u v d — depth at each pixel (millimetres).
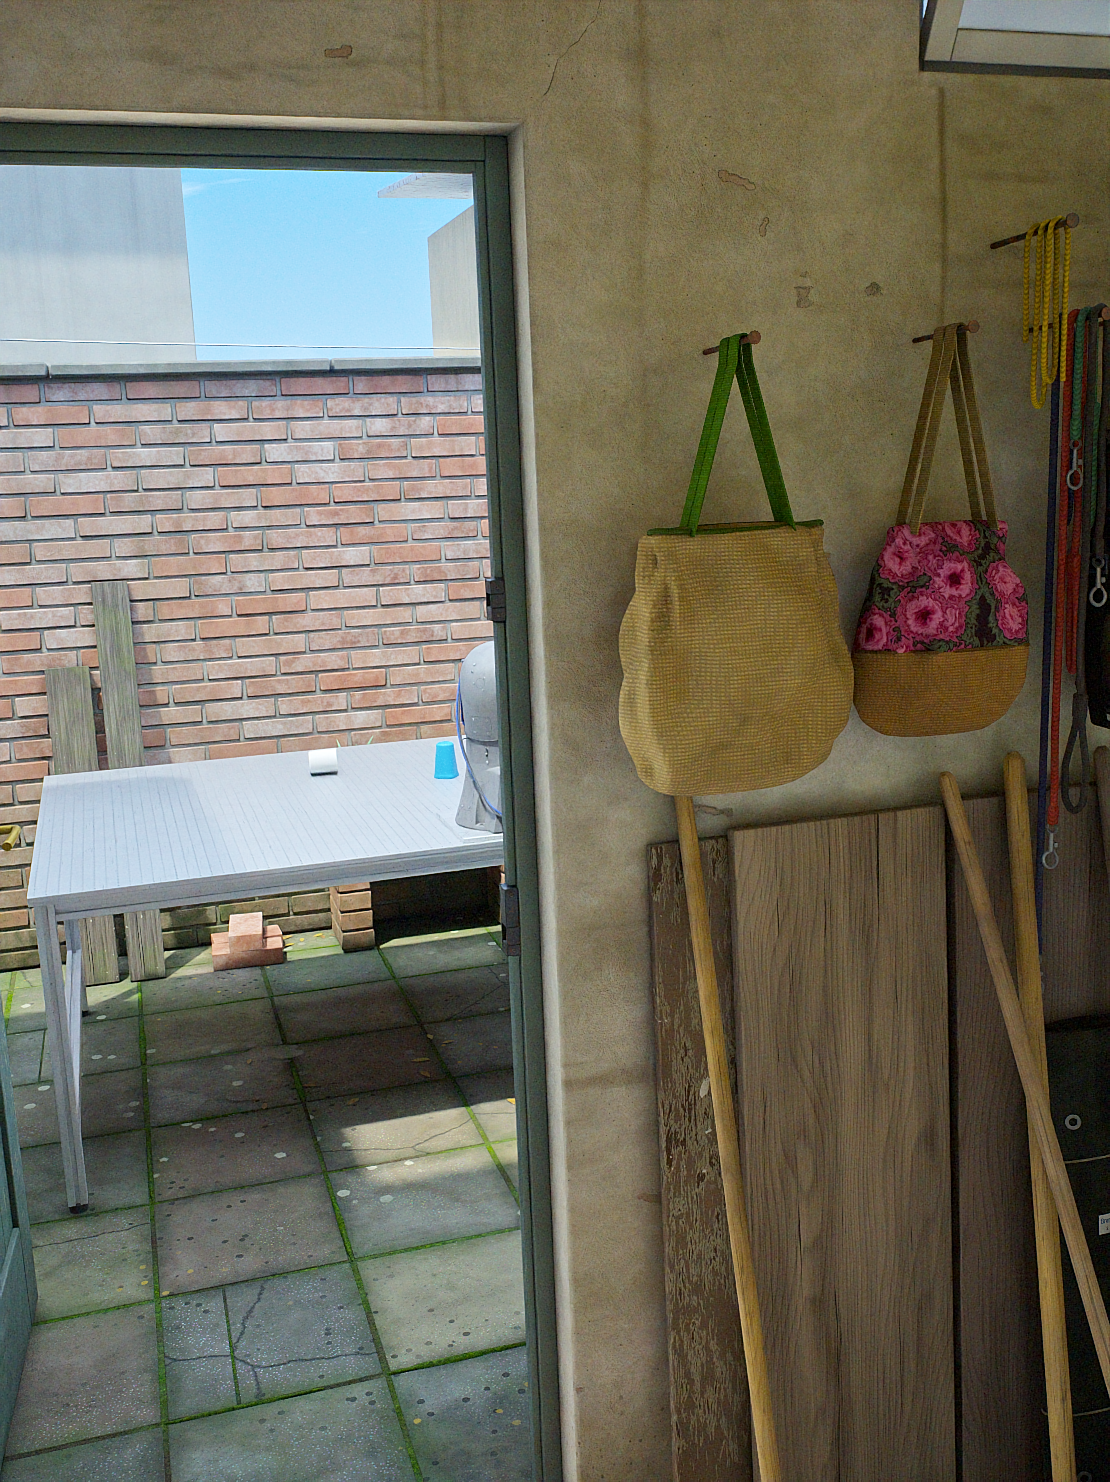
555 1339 2144
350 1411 2528
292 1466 2396
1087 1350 2133
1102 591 1941
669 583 1773
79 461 4591
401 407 4864
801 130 1836
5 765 4694
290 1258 3020
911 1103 2079
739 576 1782
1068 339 1883
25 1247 2791
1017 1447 2216
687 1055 1995
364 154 1754
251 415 4727
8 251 6074
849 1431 2119
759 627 1785
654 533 1769
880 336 1921
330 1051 4072
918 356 1943
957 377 1876
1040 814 2043
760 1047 1994
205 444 4700
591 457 1832
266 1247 3066
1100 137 1964
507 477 1881
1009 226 1948
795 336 1885
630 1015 1997
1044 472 2035
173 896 3180
